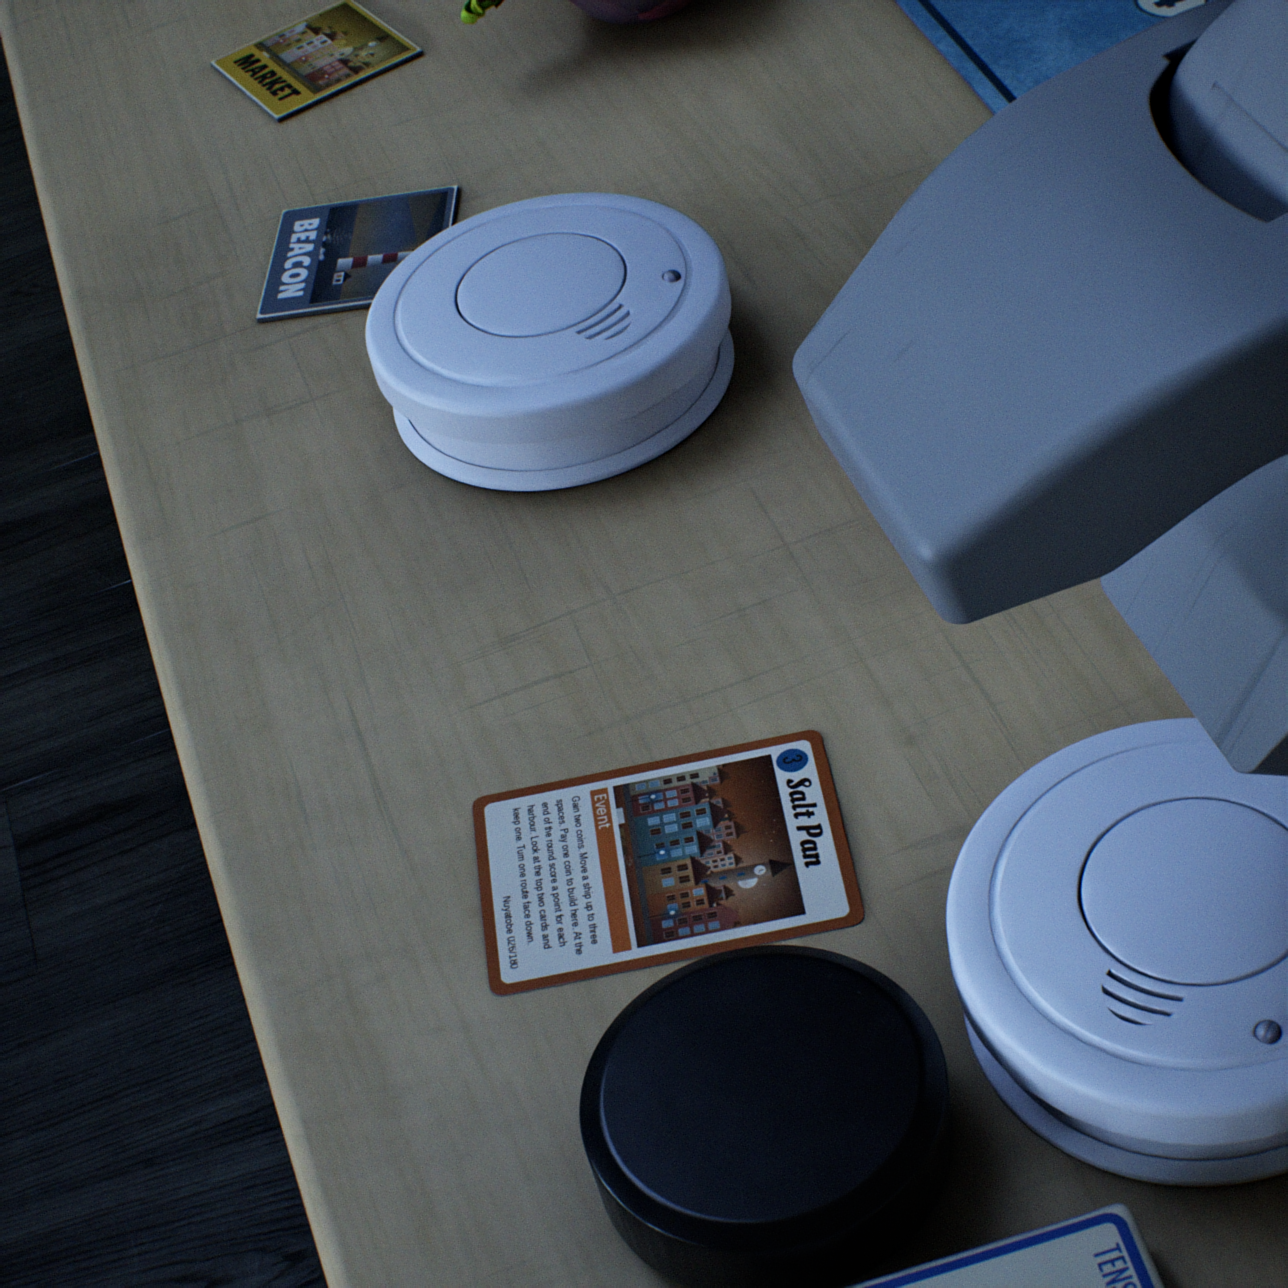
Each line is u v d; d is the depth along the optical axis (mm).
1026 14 794
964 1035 502
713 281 658
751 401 668
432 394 643
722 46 814
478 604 626
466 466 661
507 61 831
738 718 581
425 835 570
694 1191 453
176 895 1587
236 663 625
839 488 636
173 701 620
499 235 688
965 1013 482
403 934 549
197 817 591
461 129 802
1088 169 364
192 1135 1440
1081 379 340
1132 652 575
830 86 784
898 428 363
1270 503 414
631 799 566
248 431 698
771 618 604
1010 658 580
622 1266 475
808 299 699
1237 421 336
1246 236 340
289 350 725
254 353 727
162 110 850
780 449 651
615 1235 481
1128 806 495
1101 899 478
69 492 1931
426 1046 524
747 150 763
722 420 664
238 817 585
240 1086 1462
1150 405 332
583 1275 475
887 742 567
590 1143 467
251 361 724
